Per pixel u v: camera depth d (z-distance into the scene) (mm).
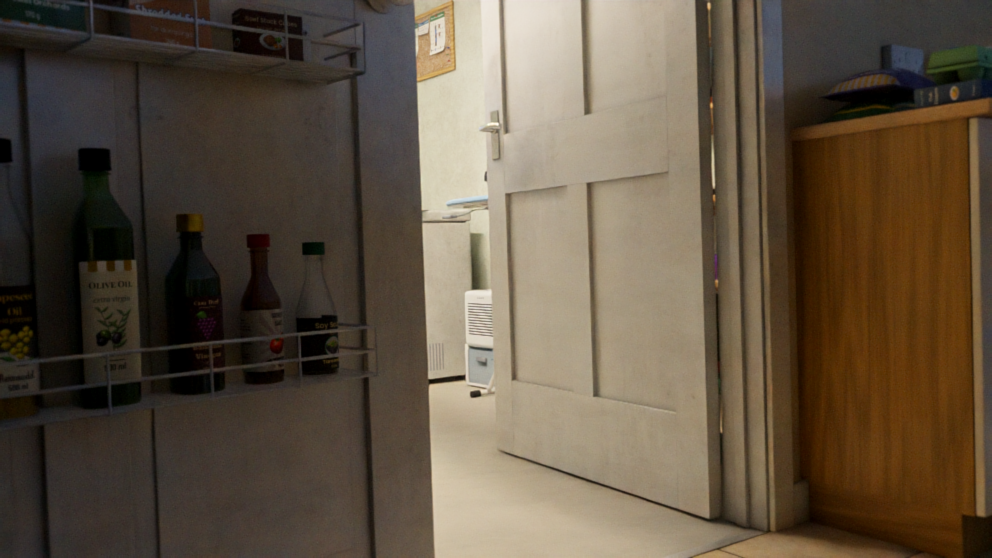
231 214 1111
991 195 1748
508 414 2840
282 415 1159
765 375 2012
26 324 885
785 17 2046
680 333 2151
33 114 952
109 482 1005
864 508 1963
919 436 1842
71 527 978
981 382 1736
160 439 1051
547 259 2640
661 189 2206
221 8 1096
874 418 1923
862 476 1952
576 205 2484
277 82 1155
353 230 1239
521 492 2415
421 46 5028
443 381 4514
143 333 1042
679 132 2122
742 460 2050
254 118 1133
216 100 1098
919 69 2315
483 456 2850
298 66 1095
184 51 997
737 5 2018
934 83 2016
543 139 2605
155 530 1051
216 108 1098
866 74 1981
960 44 2479
